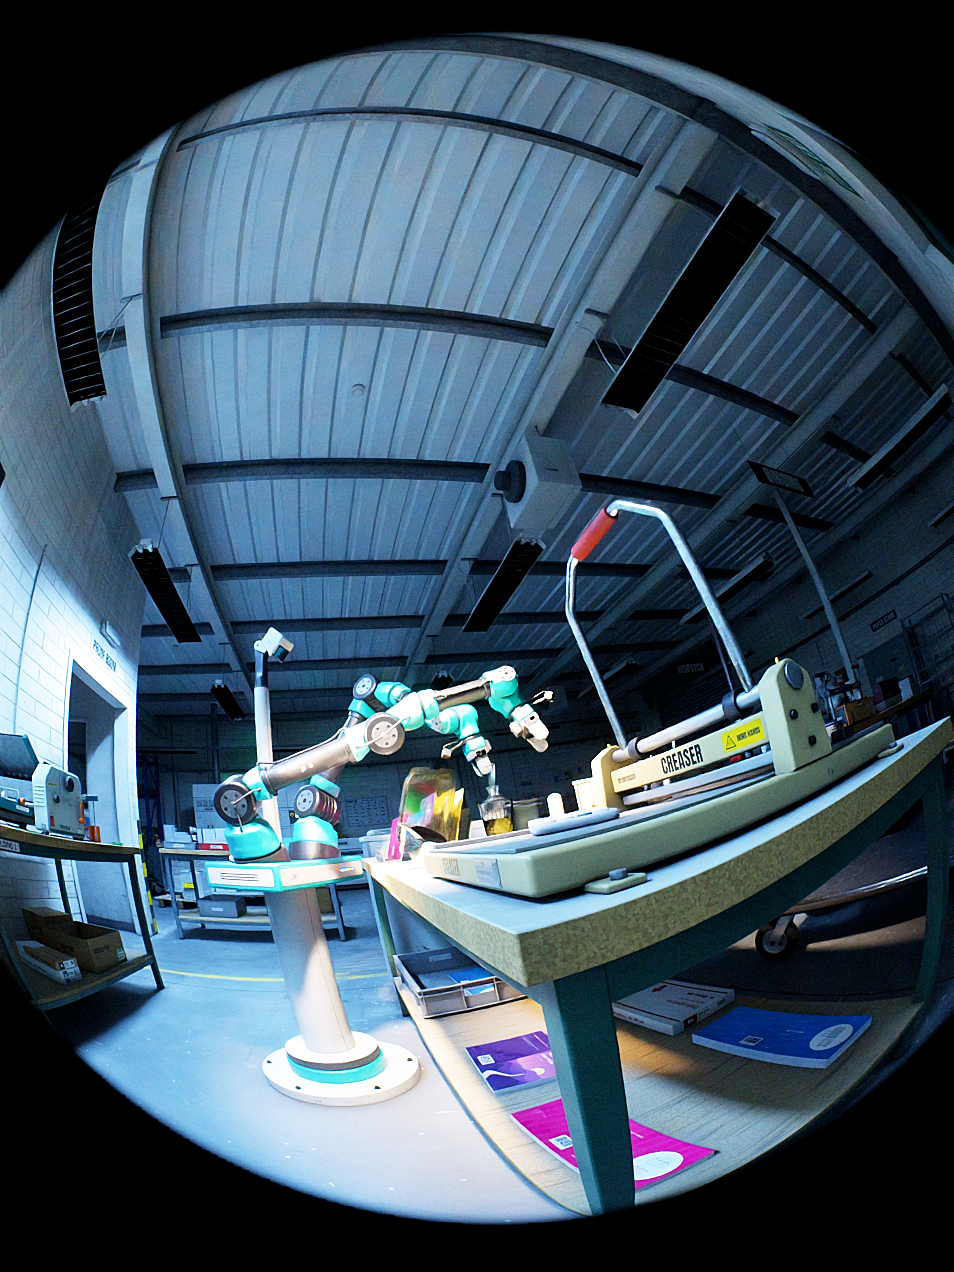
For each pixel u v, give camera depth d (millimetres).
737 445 4380
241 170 1262
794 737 455
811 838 331
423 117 1208
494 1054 840
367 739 1250
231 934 3330
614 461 4452
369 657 7917
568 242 2263
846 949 1069
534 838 501
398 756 11042
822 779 446
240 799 1108
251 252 1873
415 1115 734
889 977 684
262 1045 1120
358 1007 1719
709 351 3195
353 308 2499
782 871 309
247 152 1144
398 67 793
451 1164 468
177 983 1649
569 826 529
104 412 2481
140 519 3697
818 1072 333
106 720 3374
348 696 9534
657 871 345
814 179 804
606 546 5982
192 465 3329
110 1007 940
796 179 854
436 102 1164
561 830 529
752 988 1155
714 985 1320
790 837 325
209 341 2384
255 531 4412
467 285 2514
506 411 3660
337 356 2836
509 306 2747
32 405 1433
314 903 1235
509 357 3146
